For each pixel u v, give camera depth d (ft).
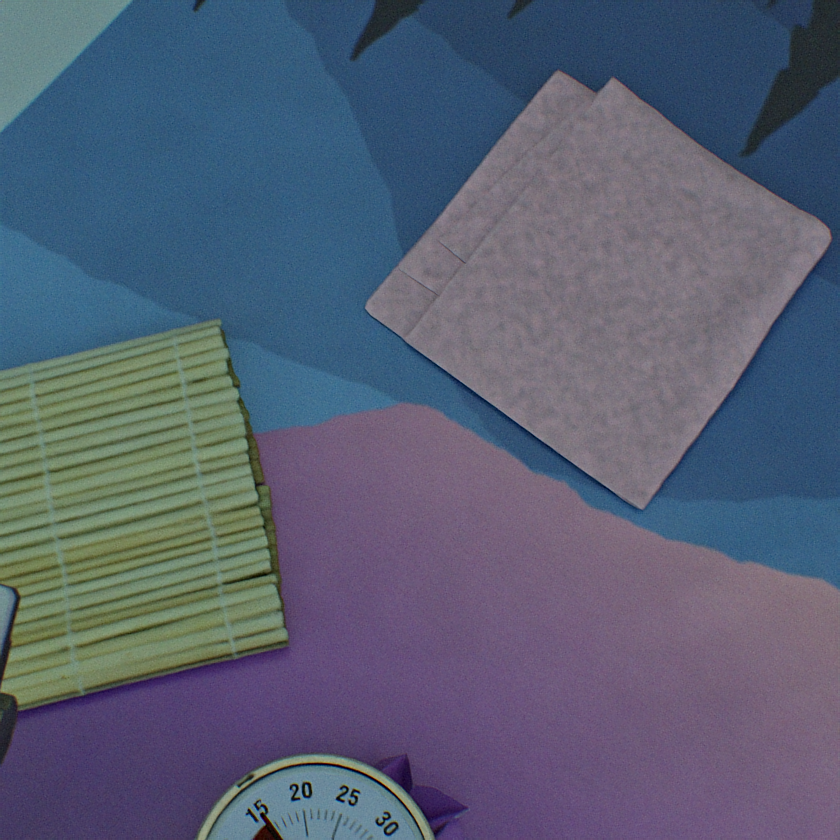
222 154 2.899
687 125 2.928
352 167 2.894
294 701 2.584
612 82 2.932
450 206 2.862
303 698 2.586
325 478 2.705
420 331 2.784
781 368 2.777
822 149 2.915
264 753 2.557
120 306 2.802
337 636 2.619
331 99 2.938
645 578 2.655
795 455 2.727
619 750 2.564
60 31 2.982
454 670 2.602
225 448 2.685
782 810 2.536
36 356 2.770
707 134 2.923
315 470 2.709
